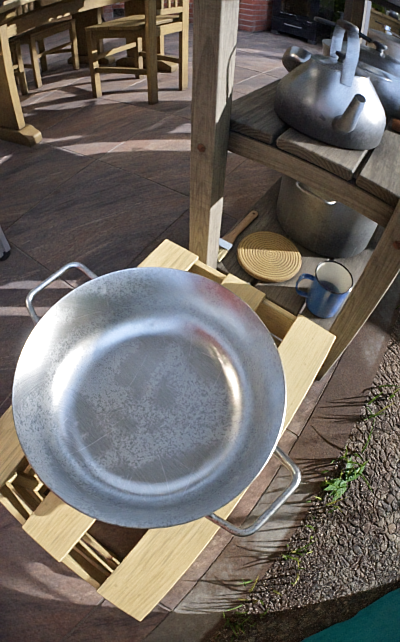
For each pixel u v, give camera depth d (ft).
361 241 2.516
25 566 1.792
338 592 1.738
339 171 1.431
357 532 1.967
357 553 1.884
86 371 1.614
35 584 1.728
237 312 1.521
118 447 1.451
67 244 3.174
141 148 4.001
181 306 1.666
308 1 7.649
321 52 7.650
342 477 2.181
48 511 1.297
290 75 1.421
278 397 1.317
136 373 1.623
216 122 1.472
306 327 1.774
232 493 1.131
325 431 2.353
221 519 1.063
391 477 2.154
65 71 6.056
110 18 10.053
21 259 3.090
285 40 8.090
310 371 1.654
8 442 1.440
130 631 1.610
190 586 1.817
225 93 1.371
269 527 2.025
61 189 3.605
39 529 1.250
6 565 1.770
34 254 3.118
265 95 1.767
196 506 1.172
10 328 2.718
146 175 3.700
